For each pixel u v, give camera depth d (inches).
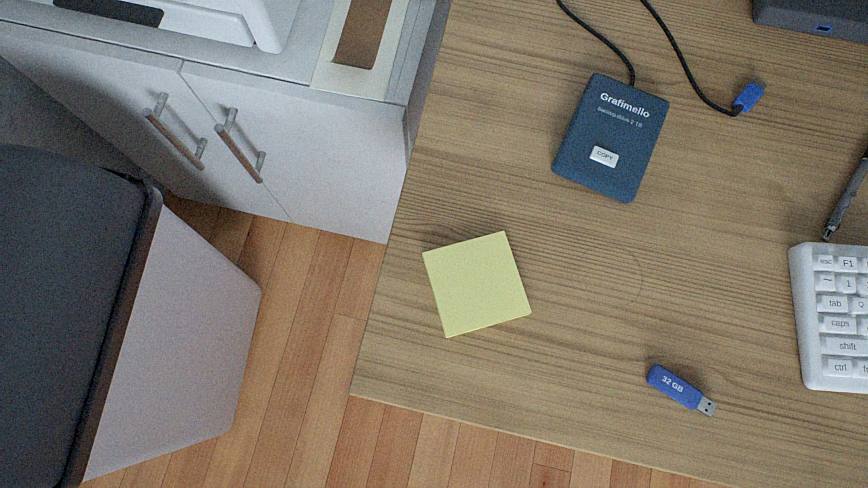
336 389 45.37
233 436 44.20
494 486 43.44
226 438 44.14
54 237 22.51
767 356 17.94
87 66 25.87
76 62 25.73
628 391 17.55
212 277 35.84
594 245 18.93
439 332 18.00
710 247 18.98
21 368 21.27
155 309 28.96
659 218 19.26
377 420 44.72
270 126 27.68
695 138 20.18
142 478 43.19
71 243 22.96
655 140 19.36
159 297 29.21
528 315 18.20
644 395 17.52
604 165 18.99
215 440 44.09
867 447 17.17
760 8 21.02
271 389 45.29
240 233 49.09
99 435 25.32
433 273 18.15
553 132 20.15
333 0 25.42
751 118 20.45
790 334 18.16
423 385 17.51
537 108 20.43
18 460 21.02
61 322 22.50
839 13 20.55
